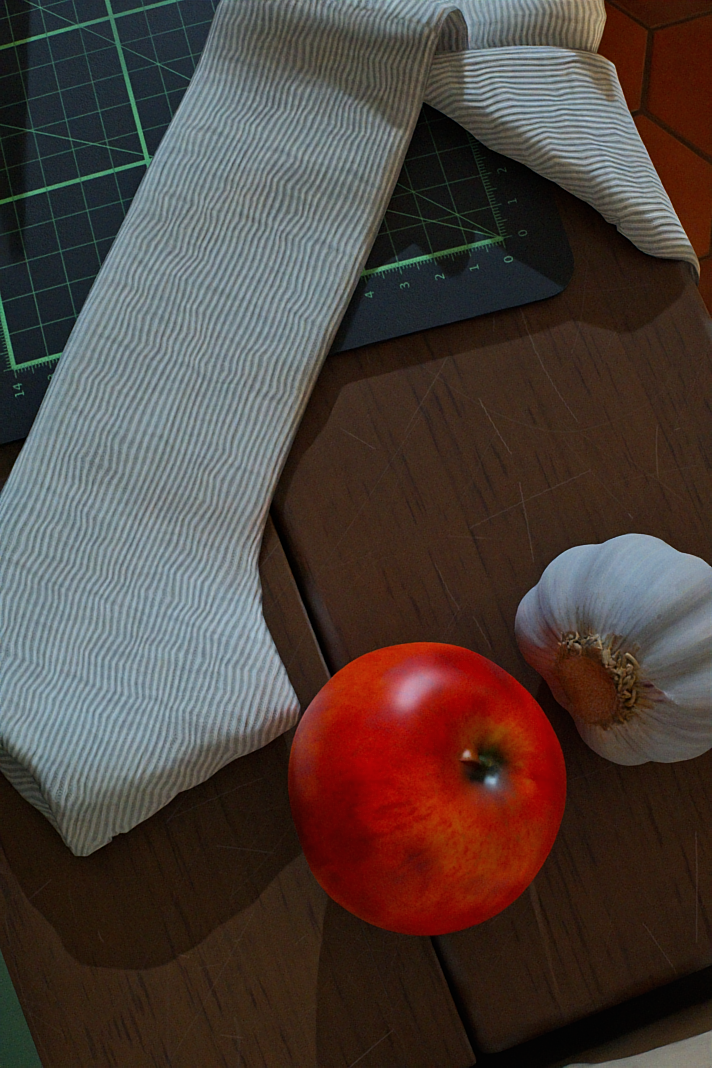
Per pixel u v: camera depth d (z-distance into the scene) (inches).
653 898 14.62
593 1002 14.44
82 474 15.27
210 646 14.75
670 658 13.11
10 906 14.66
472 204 15.96
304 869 14.72
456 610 15.21
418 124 16.15
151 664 14.67
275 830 14.80
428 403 15.64
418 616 15.21
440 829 12.30
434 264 15.82
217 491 15.26
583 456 15.52
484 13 16.03
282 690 14.61
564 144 15.57
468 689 12.85
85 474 15.27
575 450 15.53
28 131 16.19
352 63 15.77
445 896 12.49
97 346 15.53
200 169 15.86
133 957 14.56
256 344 15.51
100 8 16.49
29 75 16.33
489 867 12.46
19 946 14.58
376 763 12.47
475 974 14.50
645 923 14.57
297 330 15.53
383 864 12.45
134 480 15.26
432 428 15.59
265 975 14.51
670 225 15.80
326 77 15.87
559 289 15.76
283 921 14.62
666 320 15.81
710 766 14.87
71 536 15.12
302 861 14.73
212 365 15.47
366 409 15.64
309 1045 14.37
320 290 15.62
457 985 14.53
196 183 15.83
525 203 15.96
